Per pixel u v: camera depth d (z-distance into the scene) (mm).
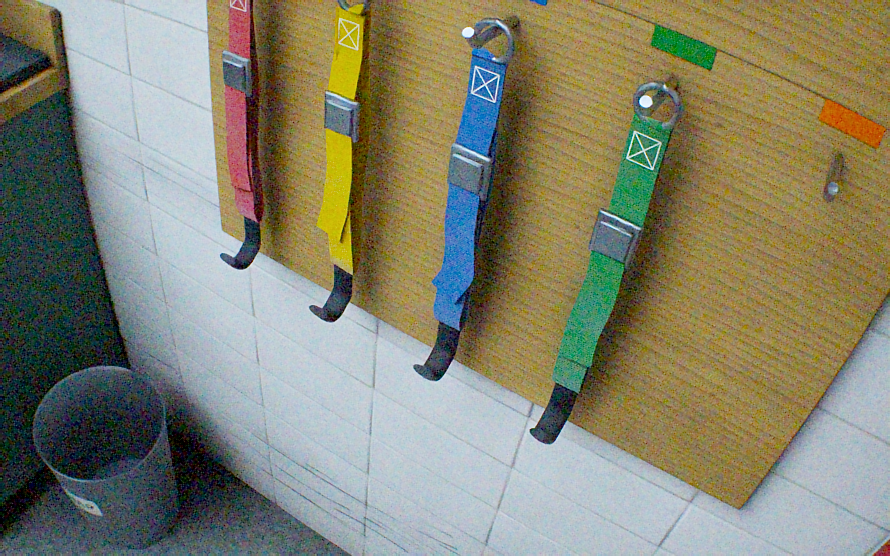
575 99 612
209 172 984
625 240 606
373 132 756
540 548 1055
